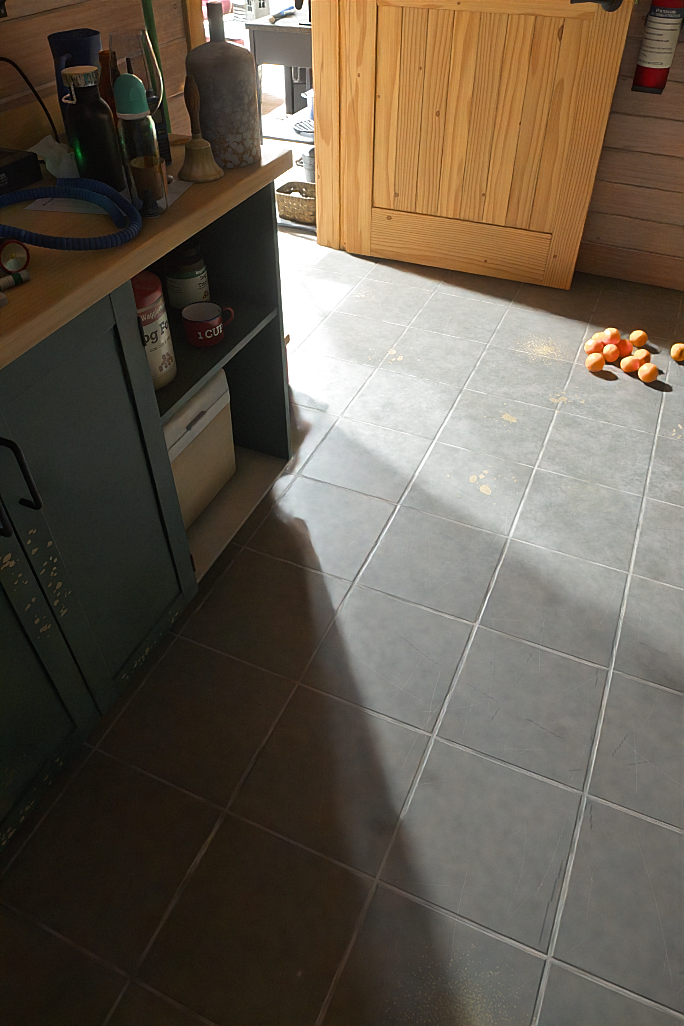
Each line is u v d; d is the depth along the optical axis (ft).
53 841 4.160
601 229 9.085
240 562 5.773
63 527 3.566
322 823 4.237
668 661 5.045
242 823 4.240
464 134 8.368
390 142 8.760
